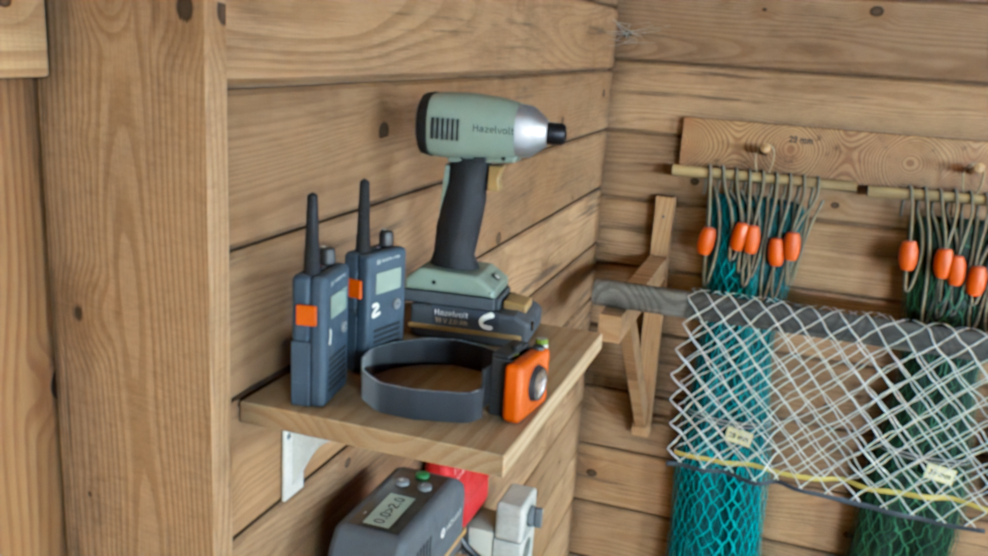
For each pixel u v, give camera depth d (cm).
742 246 175.4
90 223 67.4
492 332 87.5
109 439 71.5
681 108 183.5
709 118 180.8
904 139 169.1
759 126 176.9
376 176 89.6
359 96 83.9
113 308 68.5
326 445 87.4
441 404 69.8
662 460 201.5
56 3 64.1
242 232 69.1
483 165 86.6
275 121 71.3
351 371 79.3
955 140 166.4
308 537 86.4
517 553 131.9
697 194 186.2
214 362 66.9
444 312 88.1
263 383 76.0
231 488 71.4
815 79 174.3
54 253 69.2
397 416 70.6
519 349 72.1
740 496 188.4
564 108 154.0
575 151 165.7
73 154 66.5
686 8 179.0
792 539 195.7
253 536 76.8
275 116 71.2
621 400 201.3
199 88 61.9
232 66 65.1
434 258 89.9
